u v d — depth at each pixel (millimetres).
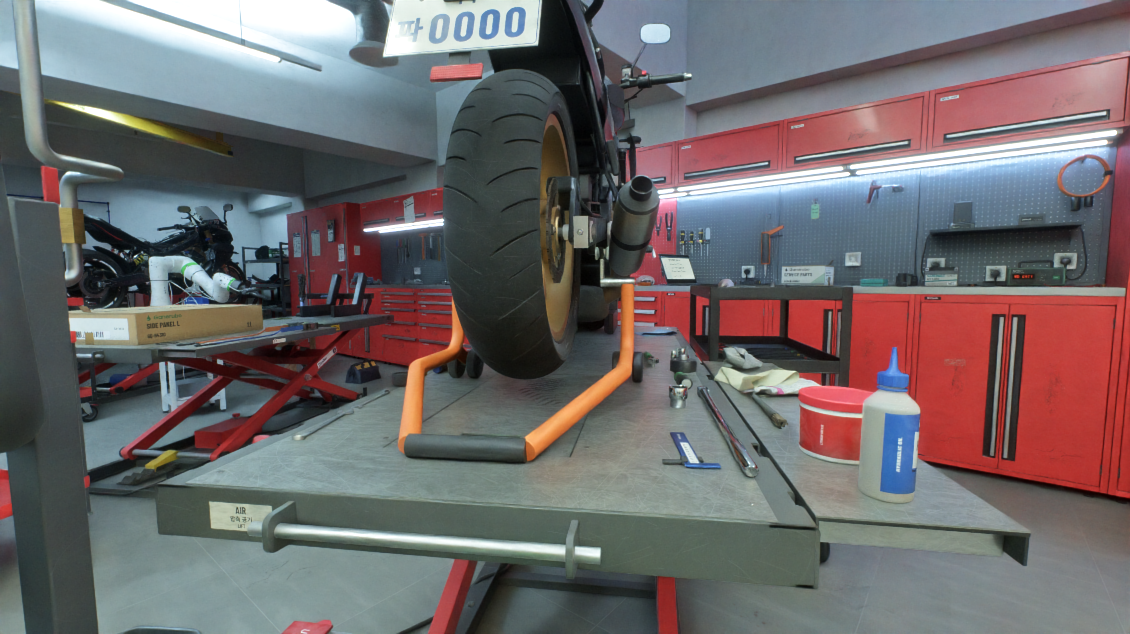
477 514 555
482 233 753
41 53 3194
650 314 3662
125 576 1723
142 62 3578
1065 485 2326
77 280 722
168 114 3981
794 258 3451
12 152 5352
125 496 2362
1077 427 2286
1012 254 2721
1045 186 2620
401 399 1041
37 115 593
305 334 2851
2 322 442
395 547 537
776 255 3503
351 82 4764
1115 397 2204
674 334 2198
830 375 2928
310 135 4576
